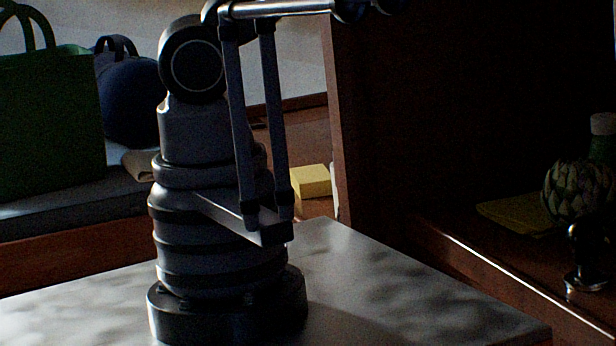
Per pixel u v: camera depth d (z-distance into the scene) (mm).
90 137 3742
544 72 2522
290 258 2256
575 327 2000
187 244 1953
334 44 2380
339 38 2378
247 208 1765
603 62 2554
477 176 2523
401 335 1940
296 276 2046
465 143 2503
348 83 2399
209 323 1951
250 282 1964
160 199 1965
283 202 1784
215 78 1922
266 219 1795
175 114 1932
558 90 2538
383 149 2457
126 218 3675
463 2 2447
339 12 1487
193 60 1913
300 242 2319
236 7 1673
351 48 2388
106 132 3998
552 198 2217
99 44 4170
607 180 2213
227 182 1937
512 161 2539
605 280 2124
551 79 2529
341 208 2485
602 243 2295
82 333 2063
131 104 3986
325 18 2388
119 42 4074
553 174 2228
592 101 2563
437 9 2435
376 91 2431
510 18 2481
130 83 3980
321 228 2371
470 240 2367
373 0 1488
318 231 2358
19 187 3685
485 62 2483
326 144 3433
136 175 3718
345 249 2268
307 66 3912
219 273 1955
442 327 1951
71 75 3690
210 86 1926
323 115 3680
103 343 2021
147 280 2232
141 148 4031
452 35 2453
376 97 2433
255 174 1959
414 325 1967
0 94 3619
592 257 2121
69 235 3634
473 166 2517
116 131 3995
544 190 2240
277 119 1761
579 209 2200
